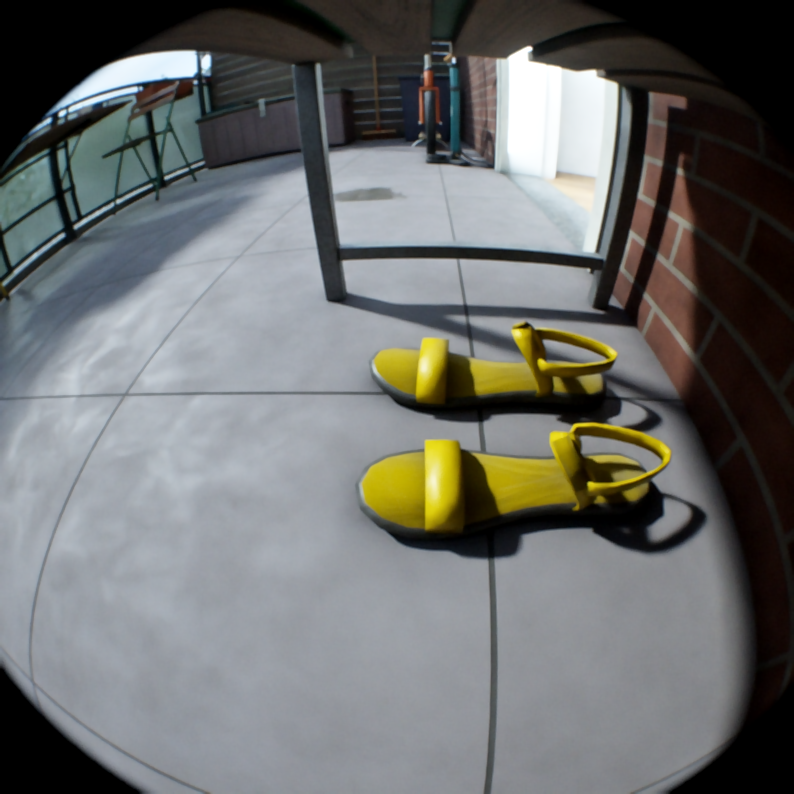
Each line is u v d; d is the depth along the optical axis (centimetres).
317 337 42.8
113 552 24.2
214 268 61.0
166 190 178.1
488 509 25.4
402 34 15.2
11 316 69.8
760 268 19.3
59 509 26.6
